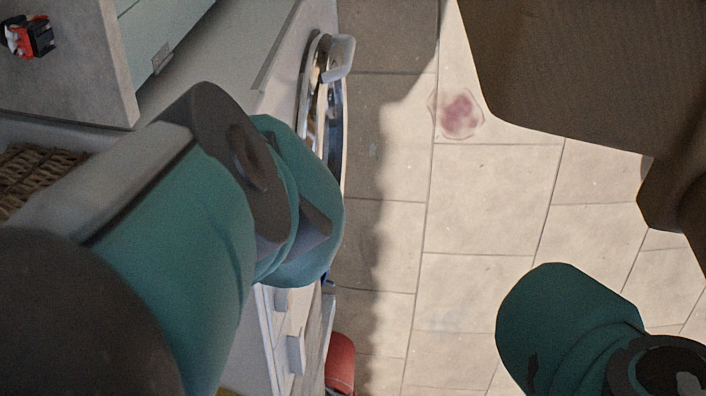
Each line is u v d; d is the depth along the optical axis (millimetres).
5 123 627
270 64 643
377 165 1414
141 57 557
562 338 59
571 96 205
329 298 1698
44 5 488
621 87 193
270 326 618
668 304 1154
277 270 76
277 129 81
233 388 692
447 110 1255
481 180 1293
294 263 77
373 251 1555
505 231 1324
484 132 1234
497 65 224
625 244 1159
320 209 78
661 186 198
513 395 1606
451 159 1308
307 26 852
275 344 641
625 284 1206
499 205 1300
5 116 635
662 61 179
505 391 1612
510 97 220
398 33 1232
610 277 1222
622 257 1179
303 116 745
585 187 1159
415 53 1233
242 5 869
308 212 72
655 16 173
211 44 737
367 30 1263
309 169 78
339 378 1604
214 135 54
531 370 63
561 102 208
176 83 641
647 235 1114
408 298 1585
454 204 1361
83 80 507
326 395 1638
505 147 1225
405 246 1495
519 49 210
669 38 173
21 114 636
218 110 60
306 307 889
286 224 58
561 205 1214
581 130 209
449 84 1225
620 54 188
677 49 173
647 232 1111
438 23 1181
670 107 183
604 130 203
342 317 1754
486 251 1380
